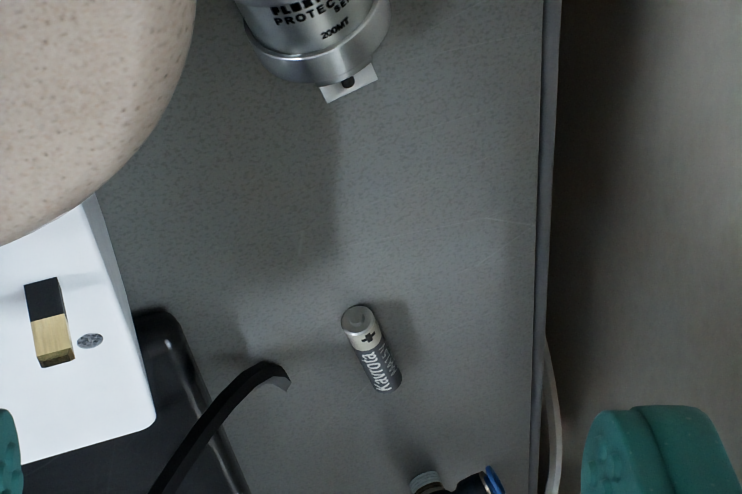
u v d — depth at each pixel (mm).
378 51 245
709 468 103
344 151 268
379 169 278
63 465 313
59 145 127
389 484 436
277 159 262
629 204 373
